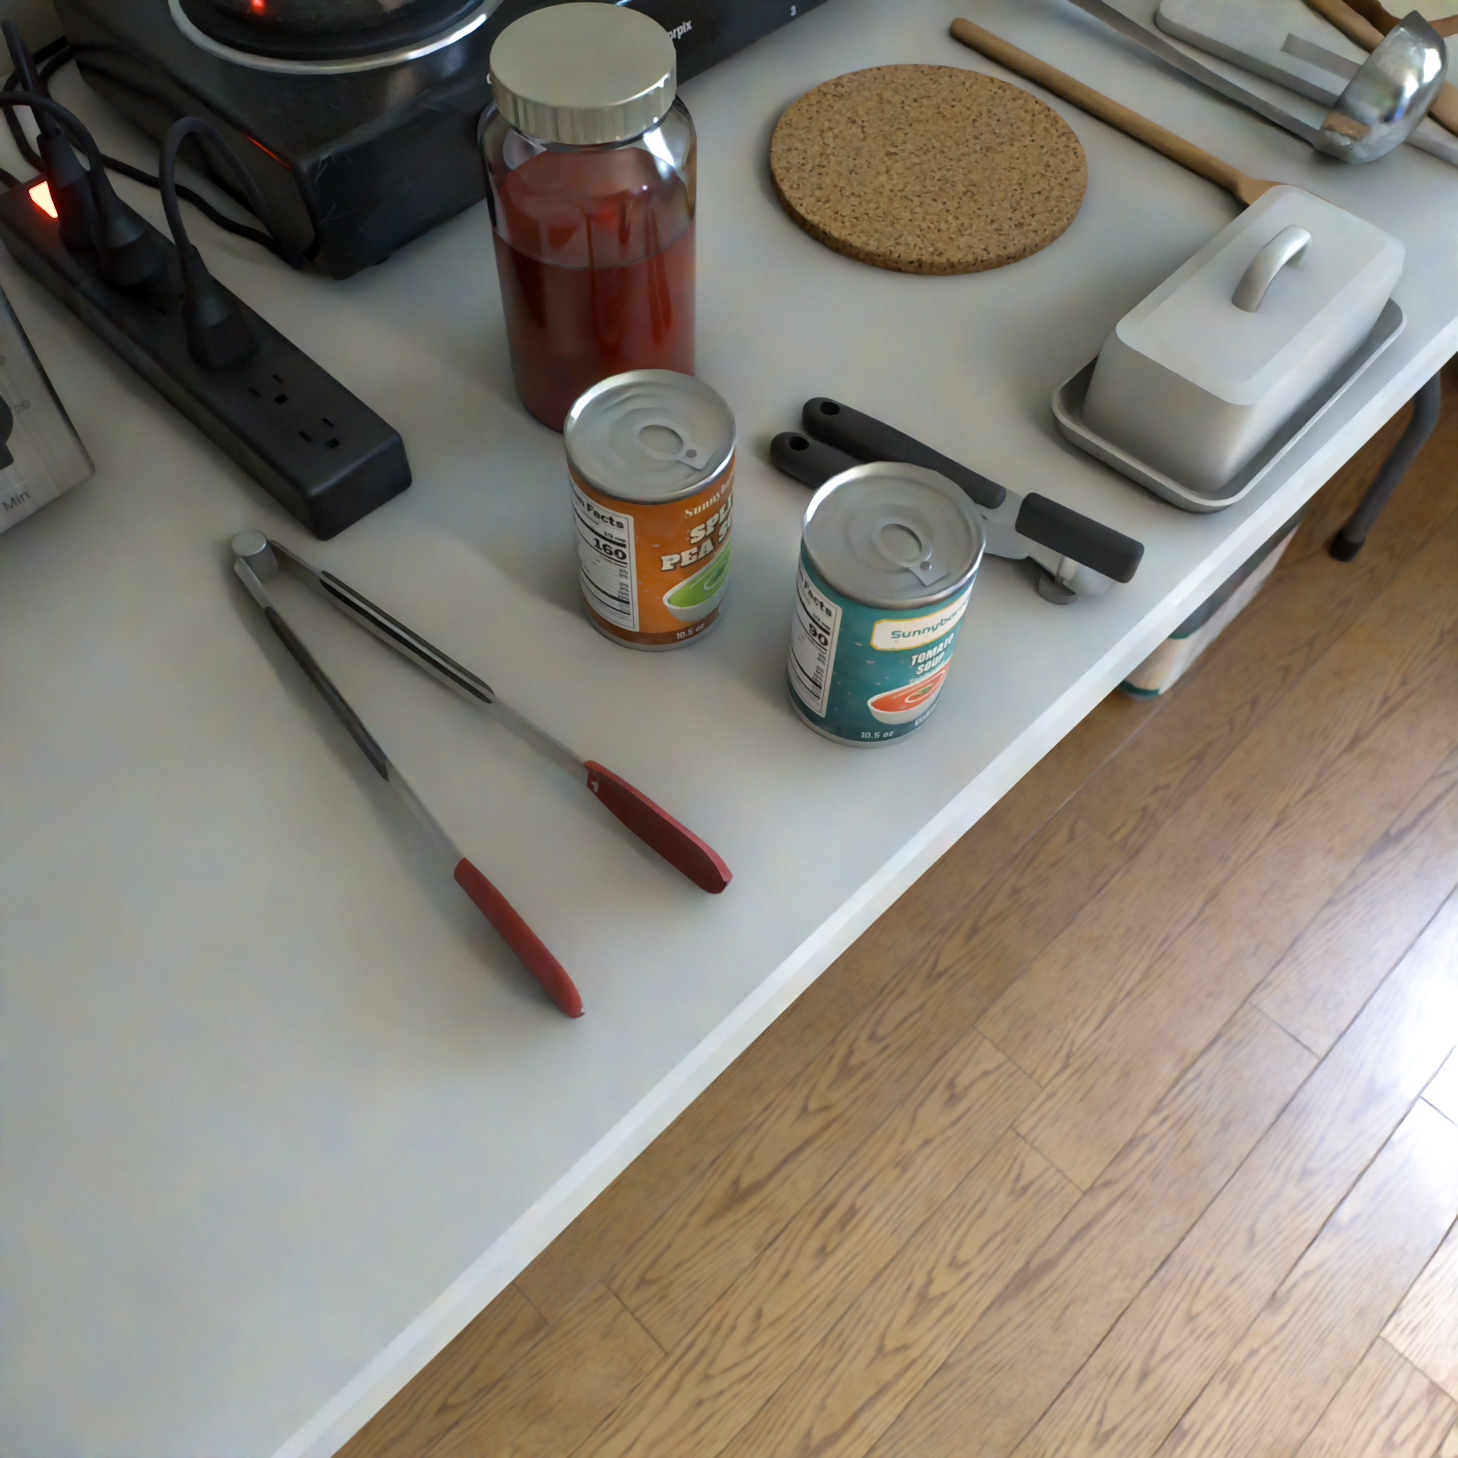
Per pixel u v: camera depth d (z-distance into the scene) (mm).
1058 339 701
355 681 585
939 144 770
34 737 569
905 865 545
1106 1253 1168
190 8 709
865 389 681
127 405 671
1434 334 706
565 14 550
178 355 639
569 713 577
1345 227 656
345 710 552
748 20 806
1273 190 674
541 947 482
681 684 585
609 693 583
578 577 616
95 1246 461
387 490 630
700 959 518
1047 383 684
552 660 592
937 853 578
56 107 591
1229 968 1307
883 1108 1232
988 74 824
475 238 740
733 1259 1163
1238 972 1305
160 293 662
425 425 666
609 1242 1170
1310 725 1455
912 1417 1100
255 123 671
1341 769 1426
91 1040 500
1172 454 633
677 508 517
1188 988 1296
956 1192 1194
